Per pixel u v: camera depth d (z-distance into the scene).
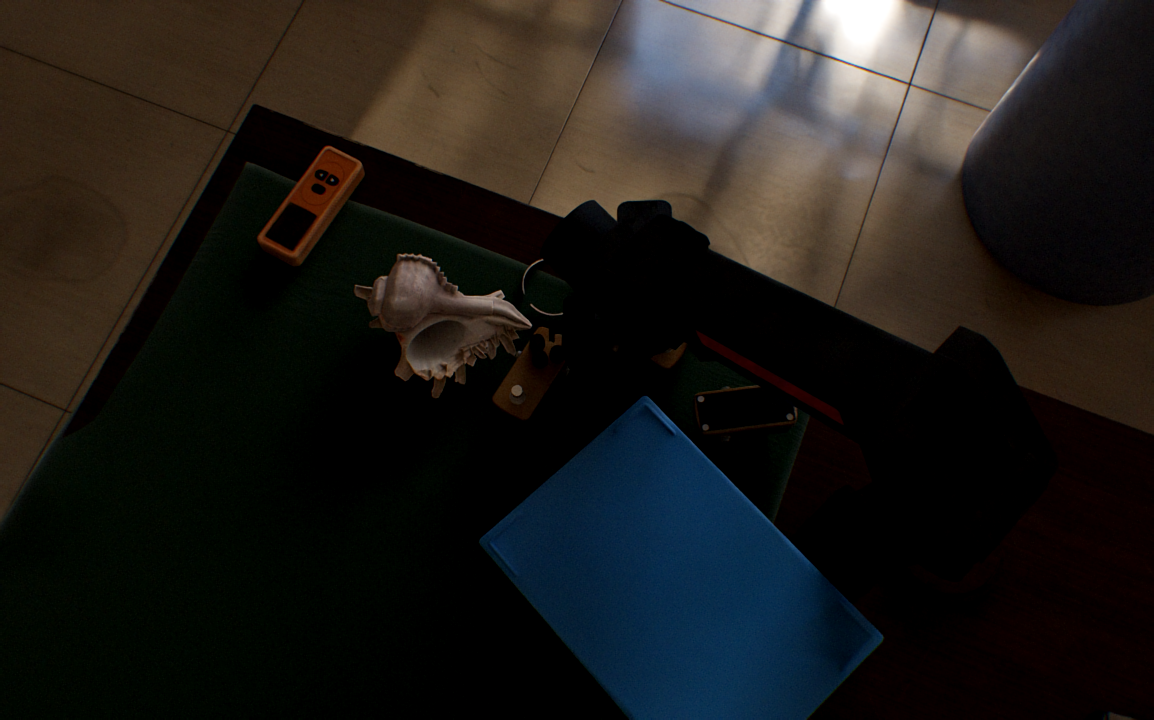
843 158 1.864
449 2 1.967
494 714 0.850
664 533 0.722
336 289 0.972
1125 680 0.864
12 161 1.849
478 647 0.867
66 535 0.892
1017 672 0.865
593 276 0.721
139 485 0.910
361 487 0.911
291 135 1.026
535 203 1.830
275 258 0.981
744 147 1.870
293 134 1.026
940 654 0.869
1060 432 0.933
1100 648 0.872
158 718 0.847
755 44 1.942
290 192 1.004
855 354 0.532
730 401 0.887
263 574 0.885
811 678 0.680
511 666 0.863
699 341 0.629
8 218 1.812
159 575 0.884
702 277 0.623
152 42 1.932
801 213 1.828
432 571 0.887
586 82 1.912
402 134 1.873
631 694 0.681
